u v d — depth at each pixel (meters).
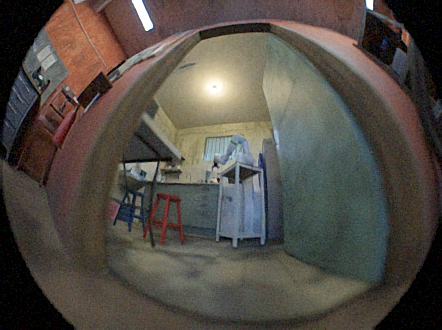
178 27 1.658
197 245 1.061
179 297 0.209
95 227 0.219
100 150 0.284
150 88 0.489
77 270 0.092
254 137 3.080
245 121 3.322
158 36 1.766
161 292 0.210
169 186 2.267
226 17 1.513
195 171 2.953
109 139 0.318
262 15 1.386
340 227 0.290
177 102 2.821
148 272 0.311
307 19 1.176
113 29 1.178
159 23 1.479
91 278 0.109
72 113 0.627
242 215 1.635
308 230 0.506
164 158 0.989
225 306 0.192
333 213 0.348
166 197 1.045
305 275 0.314
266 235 1.889
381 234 0.114
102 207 0.271
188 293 0.241
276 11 1.235
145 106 0.487
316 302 0.129
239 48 1.677
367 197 0.200
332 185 0.380
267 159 2.262
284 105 0.899
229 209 1.882
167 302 0.171
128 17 1.076
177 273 0.376
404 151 0.087
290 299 0.185
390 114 0.120
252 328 0.100
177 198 1.094
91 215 0.223
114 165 0.340
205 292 0.262
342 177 0.325
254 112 3.015
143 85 0.453
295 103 0.704
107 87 0.614
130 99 0.394
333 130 0.376
